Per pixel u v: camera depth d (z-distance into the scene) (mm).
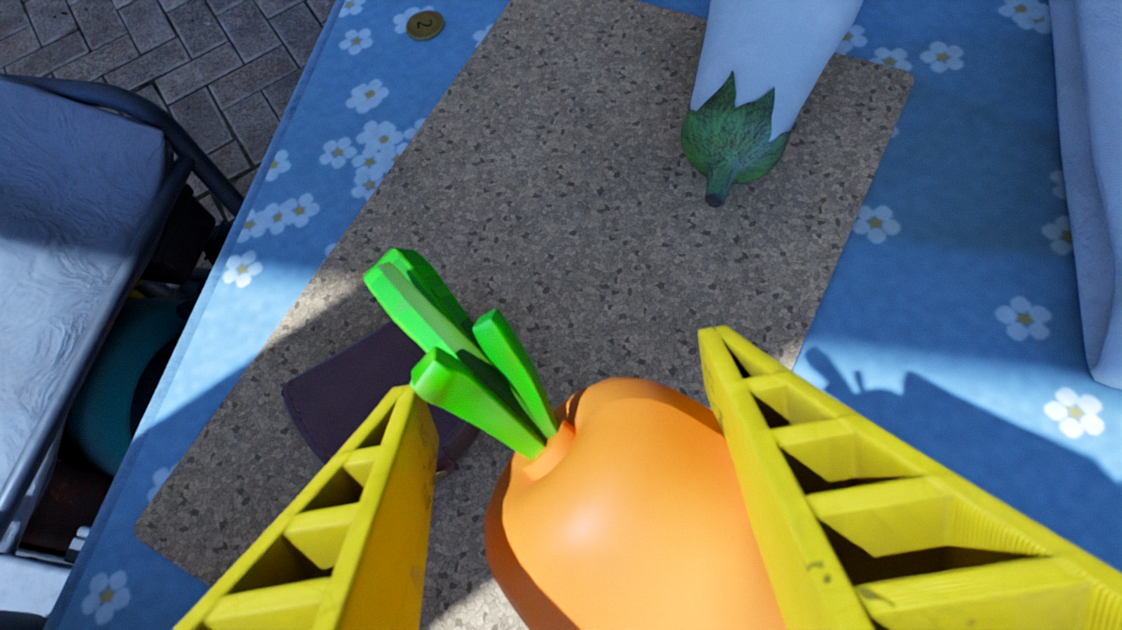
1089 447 304
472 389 89
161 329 999
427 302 93
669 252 368
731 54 350
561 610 86
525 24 451
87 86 859
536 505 87
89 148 888
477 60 443
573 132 409
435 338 98
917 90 394
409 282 93
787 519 64
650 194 384
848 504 64
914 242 355
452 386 87
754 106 338
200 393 369
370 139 429
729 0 359
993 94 386
